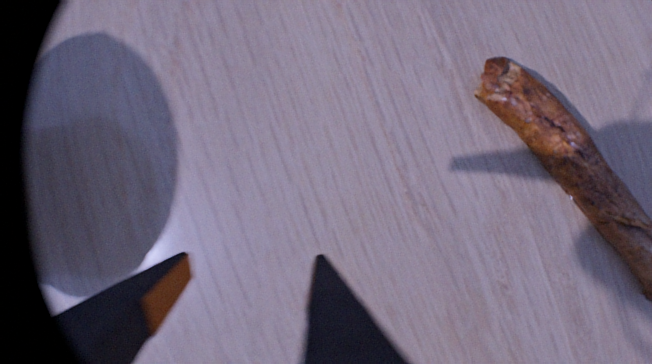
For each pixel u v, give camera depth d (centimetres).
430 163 33.0
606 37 32.6
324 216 33.3
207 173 33.7
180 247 33.7
